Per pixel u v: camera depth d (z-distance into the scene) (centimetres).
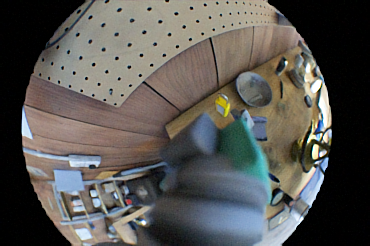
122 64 9.2
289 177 10.6
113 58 7.7
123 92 13.6
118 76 10.5
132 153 52.8
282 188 11.3
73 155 20.6
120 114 21.1
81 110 12.5
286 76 14.1
